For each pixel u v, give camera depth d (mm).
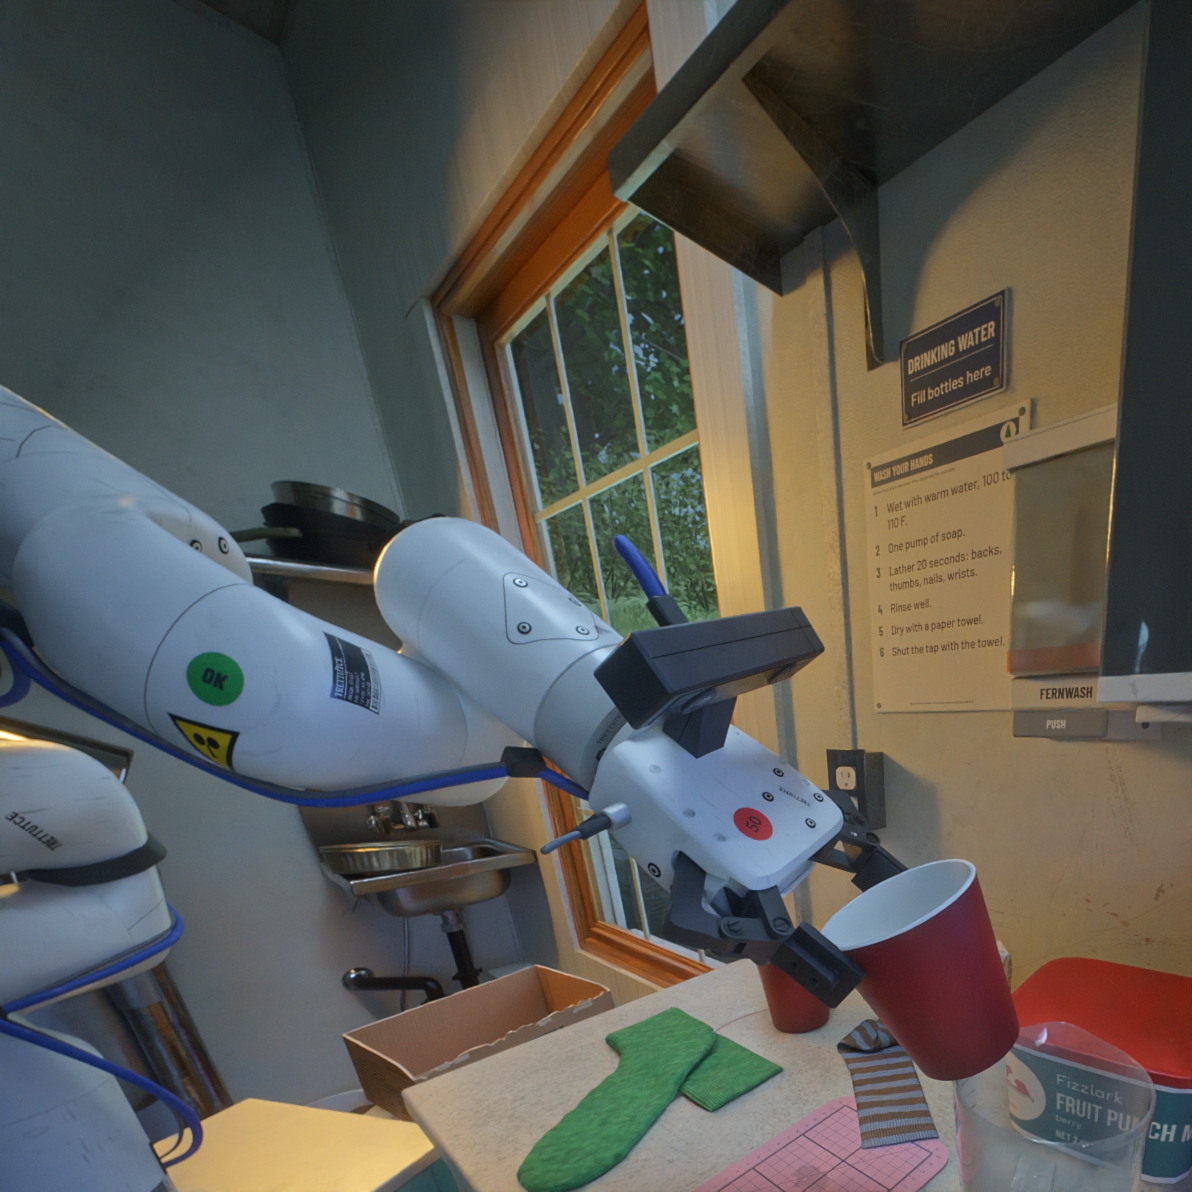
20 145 1085
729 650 258
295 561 1241
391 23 1015
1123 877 636
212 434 1309
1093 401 531
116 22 1134
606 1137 503
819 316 669
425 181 1084
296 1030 1596
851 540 731
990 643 652
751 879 280
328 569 1277
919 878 353
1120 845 629
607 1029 691
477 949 1887
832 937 327
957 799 740
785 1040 658
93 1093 475
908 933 275
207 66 1218
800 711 868
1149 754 585
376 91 1101
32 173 1099
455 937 1646
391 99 1078
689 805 281
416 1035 1232
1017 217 528
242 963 1496
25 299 1116
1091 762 623
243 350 1320
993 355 569
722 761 309
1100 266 501
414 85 1024
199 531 297
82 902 475
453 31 923
